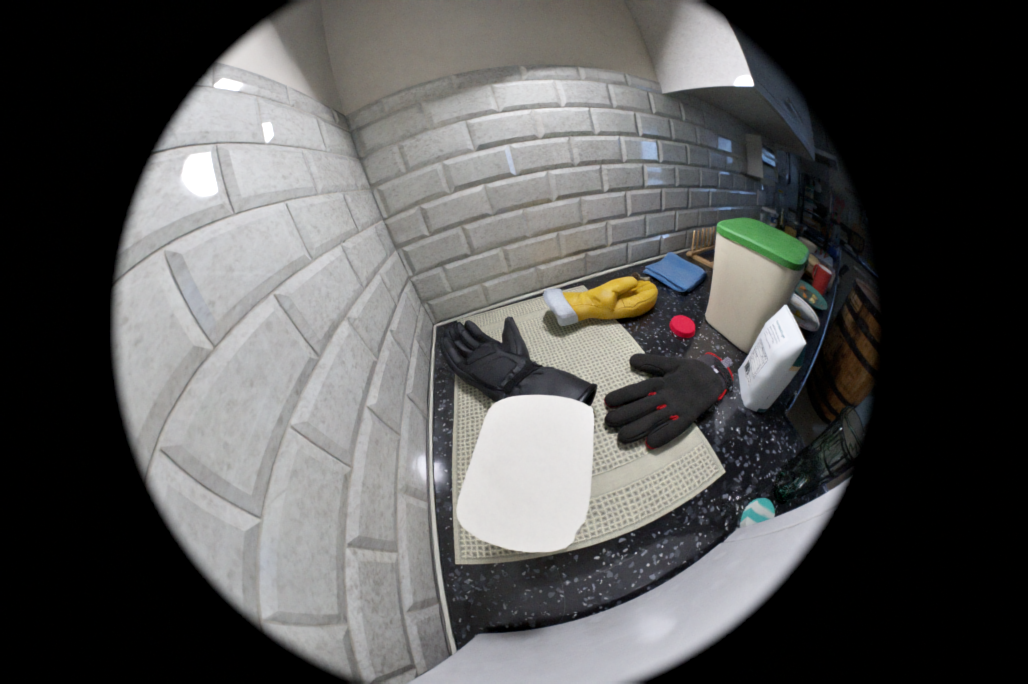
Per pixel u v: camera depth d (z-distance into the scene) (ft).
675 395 0.811
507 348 1.298
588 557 0.489
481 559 0.565
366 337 0.864
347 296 0.786
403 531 0.541
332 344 0.636
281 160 0.398
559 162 1.369
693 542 0.349
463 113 1.067
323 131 0.644
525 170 1.384
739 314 0.832
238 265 0.285
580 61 0.840
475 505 0.338
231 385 0.227
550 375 0.993
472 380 1.216
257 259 0.350
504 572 0.512
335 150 0.779
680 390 0.818
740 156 1.218
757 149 0.930
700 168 1.405
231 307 0.261
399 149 1.143
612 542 0.507
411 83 0.861
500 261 1.772
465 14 0.500
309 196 0.602
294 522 0.221
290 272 0.489
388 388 0.902
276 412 0.328
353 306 0.838
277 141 0.357
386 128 1.020
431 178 1.309
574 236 1.743
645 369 1.014
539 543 0.257
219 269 0.225
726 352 0.922
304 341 0.507
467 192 1.420
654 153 1.332
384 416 0.797
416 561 0.483
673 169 1.424
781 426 0.425
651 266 1.756
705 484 0.503
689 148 1.269
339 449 0.488
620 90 0.978
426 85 0.883
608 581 0.379
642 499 0.592
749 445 0.497
